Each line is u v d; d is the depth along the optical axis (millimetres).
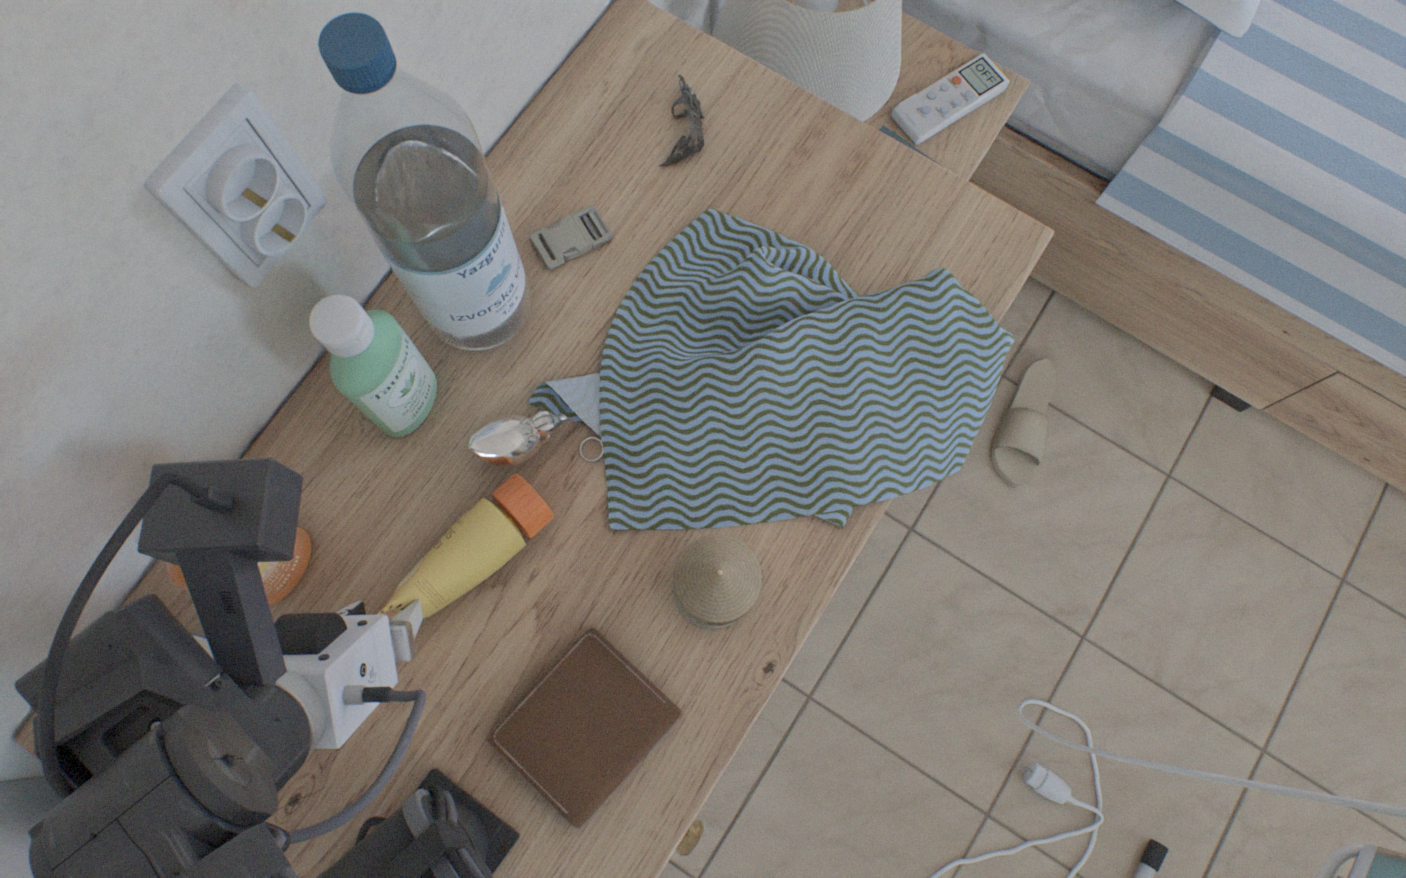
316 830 440
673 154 808
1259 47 1240
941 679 1518
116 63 447
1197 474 1617
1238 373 1551
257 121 536
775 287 739
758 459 729
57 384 528
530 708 666
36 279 476
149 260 537
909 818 1460
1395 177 1187
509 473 730
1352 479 1618
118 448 604
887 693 1512
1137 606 1554
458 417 742
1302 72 1231
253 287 634
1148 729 1501
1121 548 1580
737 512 723
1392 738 1501
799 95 825
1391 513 1602
